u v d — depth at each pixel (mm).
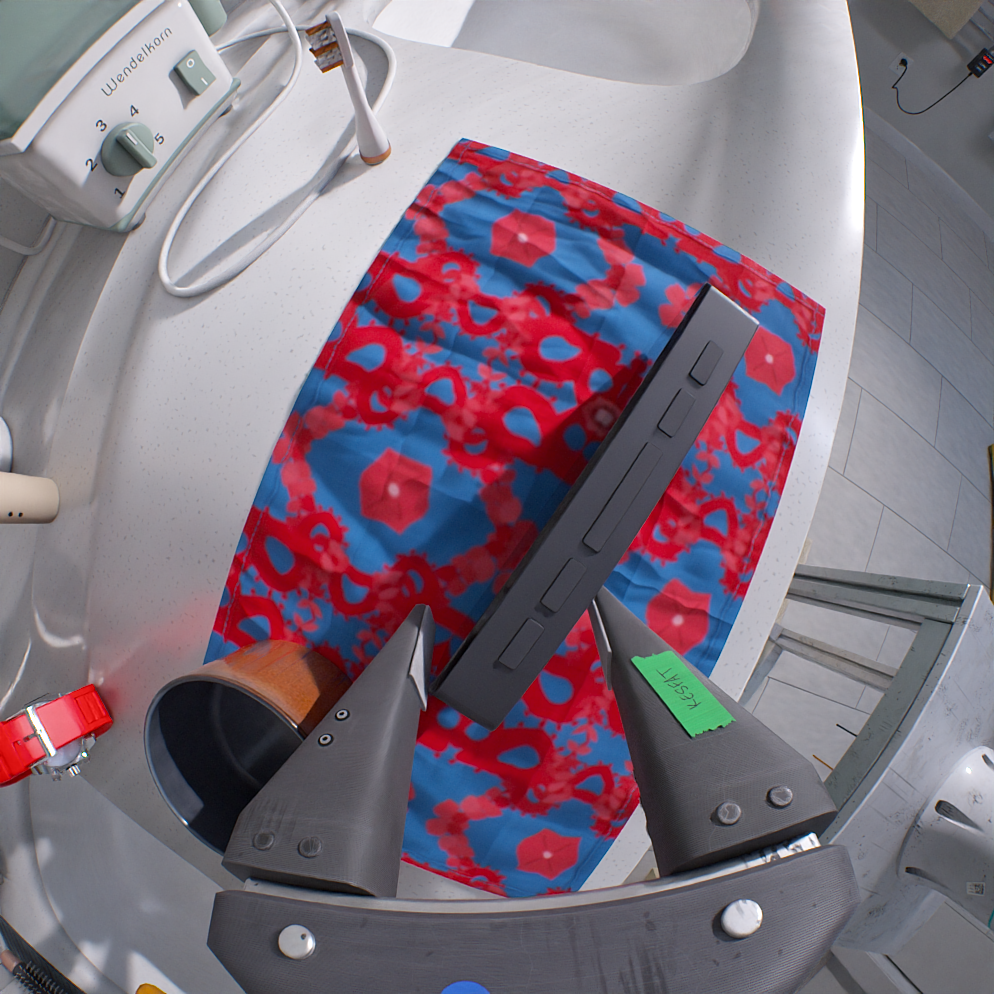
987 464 1079
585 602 117
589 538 117
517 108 183
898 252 1112
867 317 1093
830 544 1057
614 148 182
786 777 61
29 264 178
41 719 115
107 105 105
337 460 172
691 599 171
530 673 116
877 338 1091
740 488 174
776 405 175
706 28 304
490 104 183
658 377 120
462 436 173
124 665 167
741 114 186
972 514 1068
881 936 217
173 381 174
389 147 175
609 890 55
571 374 175
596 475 118
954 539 1063
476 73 185
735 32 265
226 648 168
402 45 186
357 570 170
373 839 66
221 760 154
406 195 179
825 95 190
